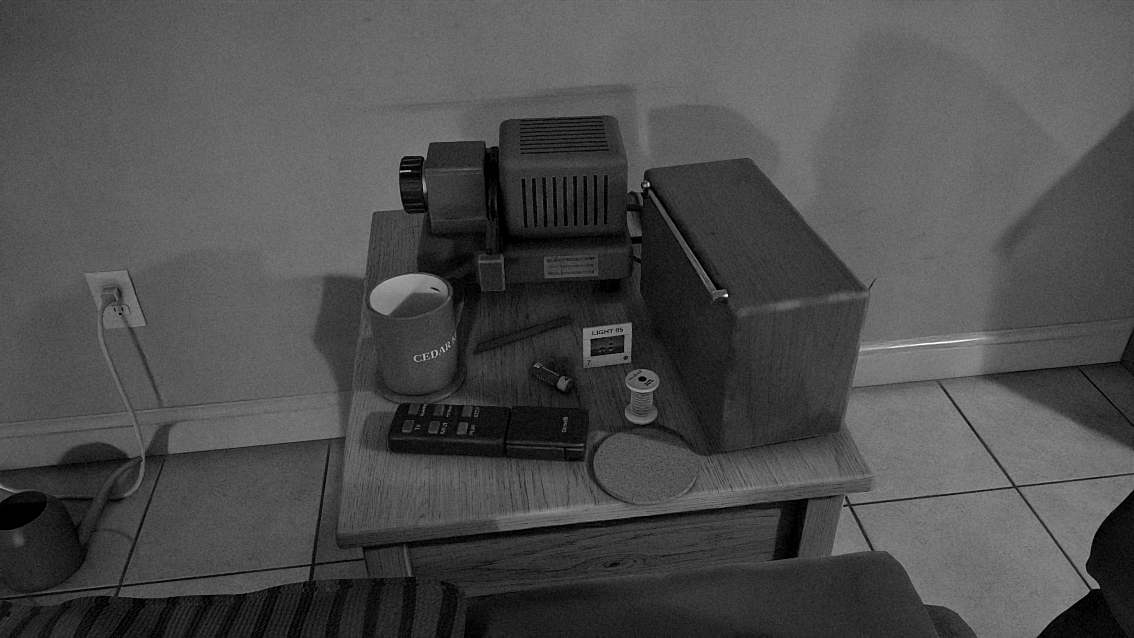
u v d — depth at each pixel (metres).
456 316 0.920
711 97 1.453
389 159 1.444
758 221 0.820
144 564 1.497
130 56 1.302
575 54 1.384
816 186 1.574
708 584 0.671
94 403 1.642
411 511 0.756
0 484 1.633
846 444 0.814
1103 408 1.777
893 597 0.659
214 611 0.619
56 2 1.248
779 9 1.385
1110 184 1.652
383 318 0.820
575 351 0.936
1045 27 1.458
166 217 1.452
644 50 1.394
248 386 1.665
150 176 1.409
